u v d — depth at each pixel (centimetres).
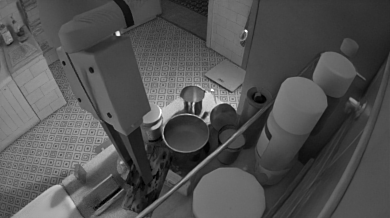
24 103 155.2
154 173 34.2
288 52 52.8
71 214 54.9
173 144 68.9
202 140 69.8
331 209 15.1
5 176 144.4
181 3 294.1
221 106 68.1
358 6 32.6
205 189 19.2
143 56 224.0
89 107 25.8
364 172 14.6
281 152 21.8
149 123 60.8
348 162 19.1
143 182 33.1
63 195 57.5
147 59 221.0
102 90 20.6
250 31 58.1
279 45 53.7
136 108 23.3
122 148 31.5
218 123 67.0
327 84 21.4
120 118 22.1
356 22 34.9
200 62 218.0
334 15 38.0
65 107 186.0
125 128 22.9
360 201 11.6
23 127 165.6
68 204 56.1
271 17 50.4
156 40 240.3
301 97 17.7
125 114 22.4
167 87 198.4
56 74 212.2
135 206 31.5
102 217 55.6
